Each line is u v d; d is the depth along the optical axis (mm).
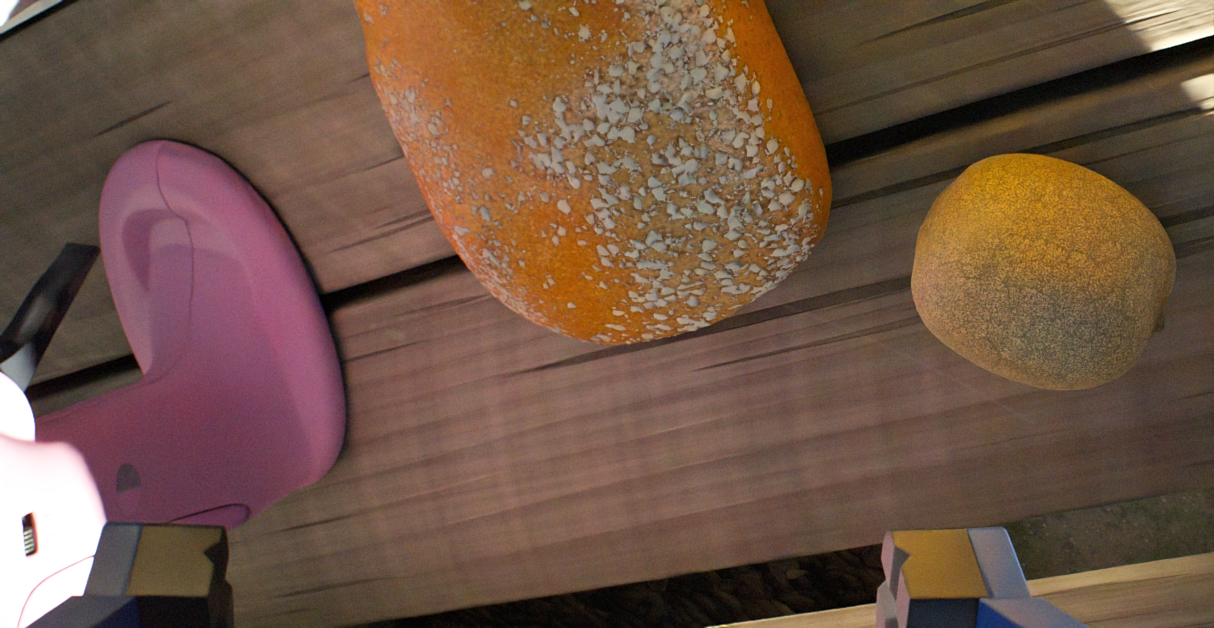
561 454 498
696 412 476
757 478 480
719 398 471
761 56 396
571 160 390
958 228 376
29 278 536
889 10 402
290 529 552
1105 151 403
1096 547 1535
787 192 402
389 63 391
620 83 382
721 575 1687
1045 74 398
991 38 398
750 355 461
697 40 382
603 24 378
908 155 419
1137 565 453
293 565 561
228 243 493
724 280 410
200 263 498
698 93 386
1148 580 446
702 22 382
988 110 415
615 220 396
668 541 502
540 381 487
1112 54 391
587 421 489
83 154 502
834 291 443
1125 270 376
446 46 382
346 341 503
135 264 504
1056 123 403
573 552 516
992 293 371
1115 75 401
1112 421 437
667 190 393
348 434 522
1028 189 379
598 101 383
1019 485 455
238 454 497
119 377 546
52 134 502
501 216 402
